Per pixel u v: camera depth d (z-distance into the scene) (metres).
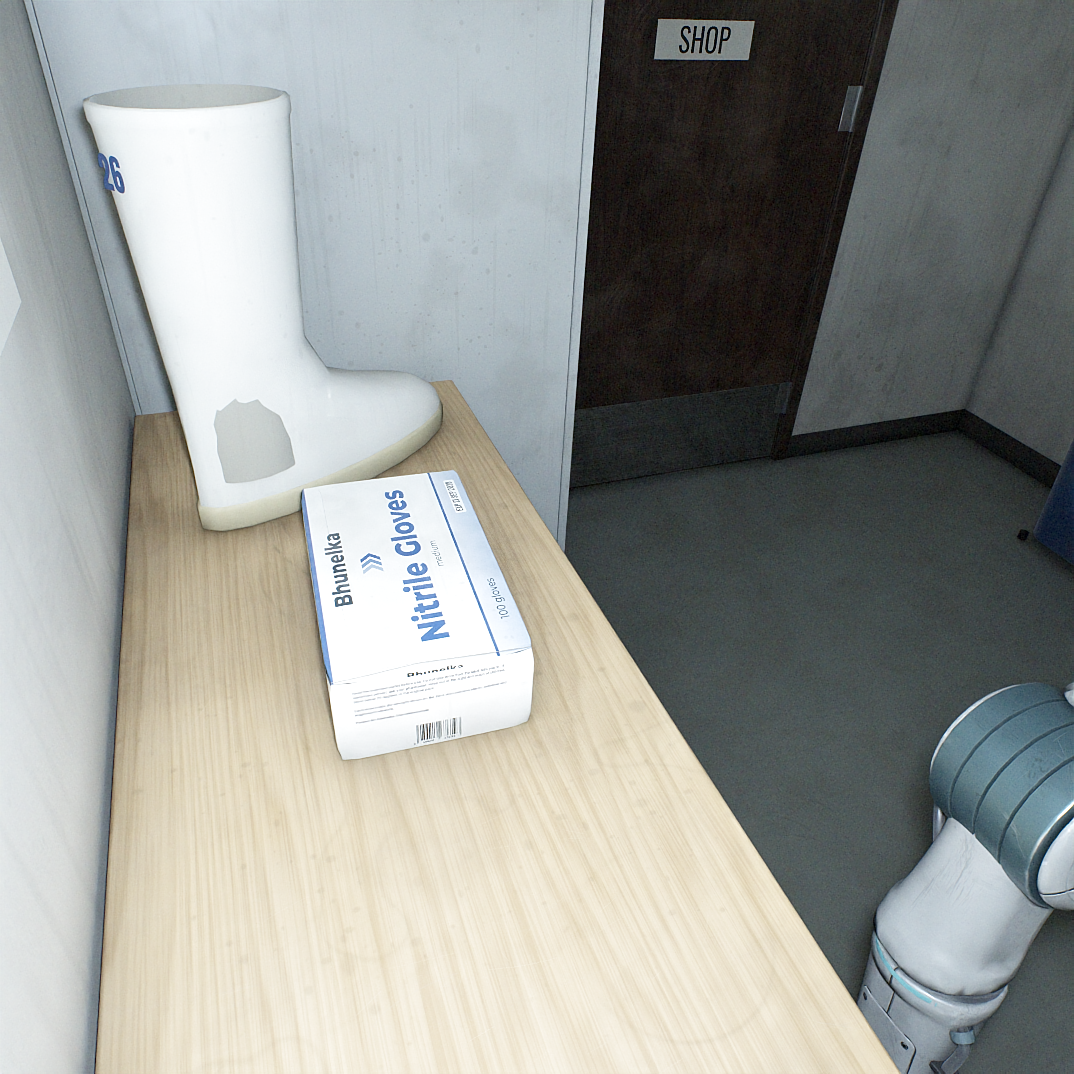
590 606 0.619
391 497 0.610
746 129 1.972
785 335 2.360
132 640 0.570
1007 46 2.087
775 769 1.615
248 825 0.455
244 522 0.677
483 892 0.428
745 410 2.465
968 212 2.339
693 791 0.485
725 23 1.816
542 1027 0.375
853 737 1.690
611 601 2.015
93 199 0.759
